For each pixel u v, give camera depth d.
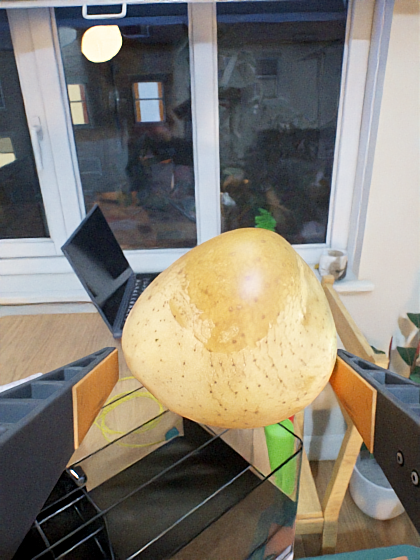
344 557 0.917
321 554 1.090
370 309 1.420
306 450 1.676
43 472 0.103
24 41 1.183
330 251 1.383
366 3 1.152
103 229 1.122
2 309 1.382
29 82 1.228
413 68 1.107
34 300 1.326
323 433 1.657
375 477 1.418
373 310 1.422
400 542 1.391
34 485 0.098
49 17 1.154
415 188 1.246
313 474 1.641
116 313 1.001
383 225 1.293
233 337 0.139
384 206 1.267
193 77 1.237
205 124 1.277
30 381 0.124
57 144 1.290
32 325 1.262
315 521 1.022
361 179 1.304
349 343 0.975
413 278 1.374
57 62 1.210
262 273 0.138
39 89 1.237
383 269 1.357
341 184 1.367
